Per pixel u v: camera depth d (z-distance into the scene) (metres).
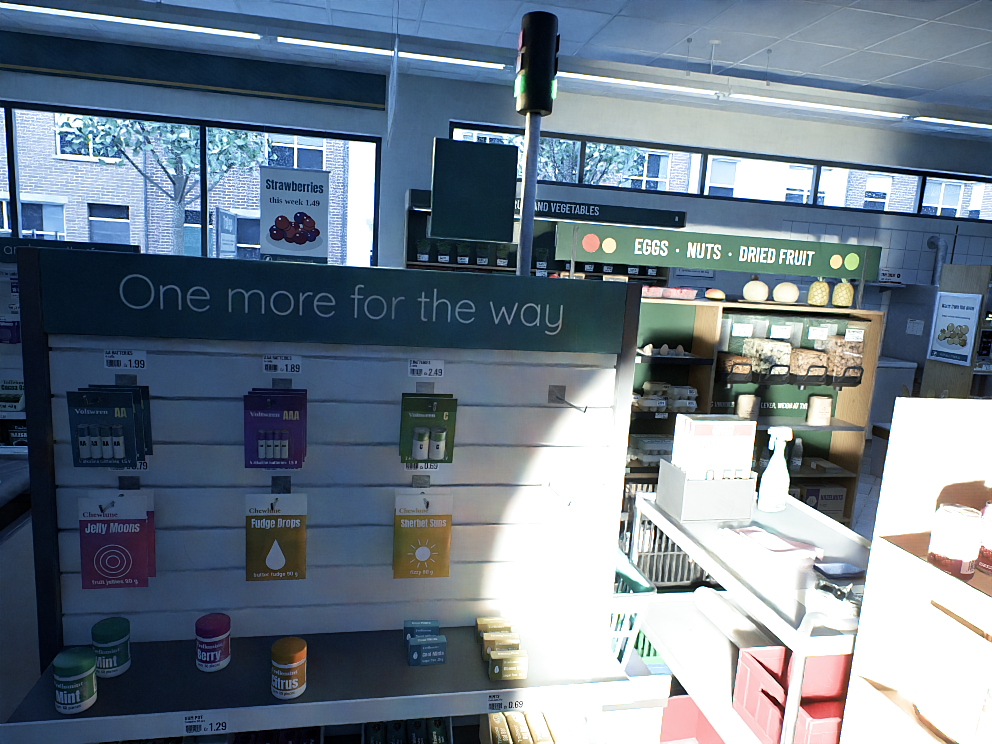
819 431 4.450
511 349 1.183
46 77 5.479
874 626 1.193
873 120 6.622
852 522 4.584
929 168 7.191
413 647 1.135
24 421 3.448
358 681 1.091
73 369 1.067
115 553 1.047
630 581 1.681
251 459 1.042
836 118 6.655
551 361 1.220
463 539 1.247
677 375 4.178
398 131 6.080
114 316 1.049
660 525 1.979
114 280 1.040
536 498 1.261
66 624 1.134
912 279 7.387
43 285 1.022
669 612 2.179
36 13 3.952
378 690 1.072
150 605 1.156
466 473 1.226
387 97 6.011
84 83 5.538
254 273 1.078
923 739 1.055
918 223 7.281
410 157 6.139
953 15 3.996
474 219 1.279
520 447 1.237
